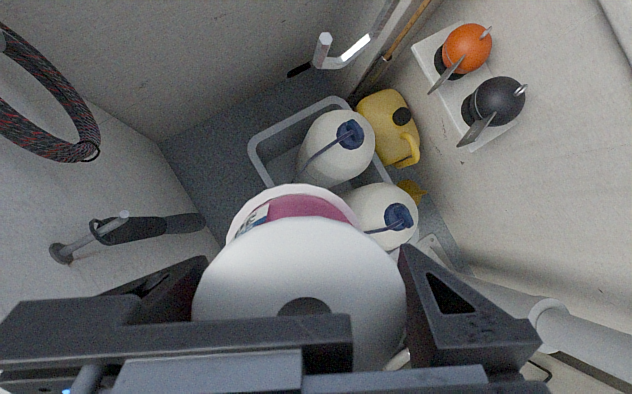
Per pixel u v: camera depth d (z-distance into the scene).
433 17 0.707
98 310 0.074
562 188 0.647
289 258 0.101
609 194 0.567
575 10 0.466
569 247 0.714
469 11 0.620
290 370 0.064
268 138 0.810
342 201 0.166
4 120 0.261
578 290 0.760
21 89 0.382
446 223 1.166
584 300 0.760
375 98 0.890
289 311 0.130
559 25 0.494
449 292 0.107
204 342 0.067
